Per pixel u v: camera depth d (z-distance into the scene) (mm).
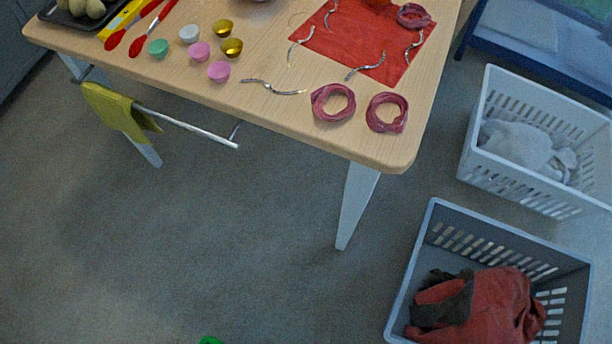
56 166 1286
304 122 501
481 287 973
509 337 887
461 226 1010
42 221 1175
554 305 956
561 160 1226
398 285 1117
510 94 1265
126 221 1192
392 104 520
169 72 544
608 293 1082
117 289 1079
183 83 533
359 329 1052
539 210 1218
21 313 1007
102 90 588
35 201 1211
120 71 564
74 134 1359
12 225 1159
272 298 1092
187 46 571
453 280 995
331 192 1264
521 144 1158
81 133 1362
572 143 1389
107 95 585
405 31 594
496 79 1243
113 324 1024
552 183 997
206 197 1245
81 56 578
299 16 607
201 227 1193
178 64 552
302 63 553
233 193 1254
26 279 1066
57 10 636
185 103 1433
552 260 948
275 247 1169
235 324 1050
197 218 1208
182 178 1276
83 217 1191
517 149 1160
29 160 1297
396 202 1251
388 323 816
